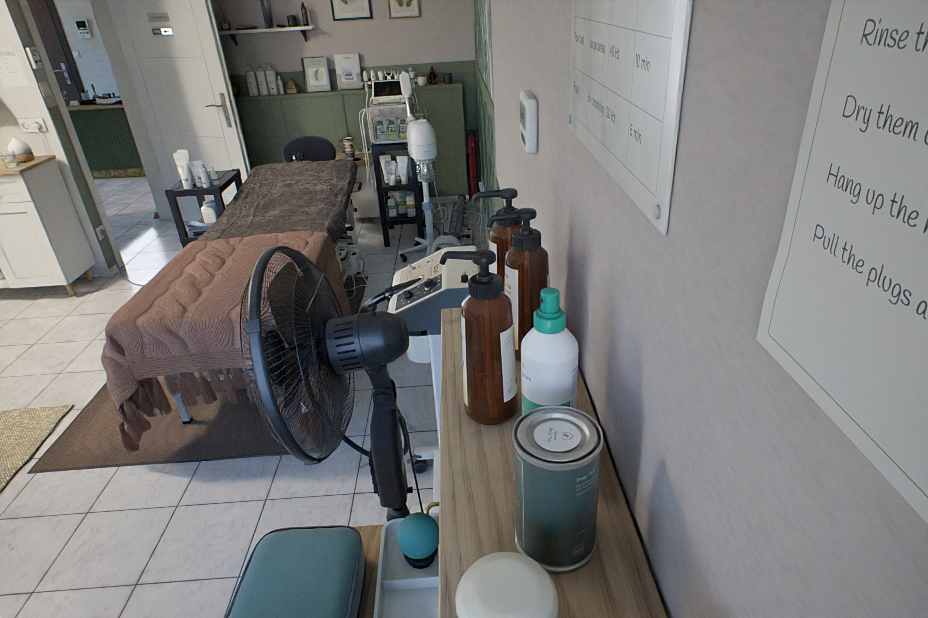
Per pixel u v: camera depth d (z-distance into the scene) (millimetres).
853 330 191
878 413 182
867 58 177
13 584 1981
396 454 1343
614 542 455
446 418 597
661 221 358
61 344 3375
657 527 420
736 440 284
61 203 3816
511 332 549
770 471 254
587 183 571
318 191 3433
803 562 233
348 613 860
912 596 176
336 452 2448
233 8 4563
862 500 195
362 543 987
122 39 4484
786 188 227
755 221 252
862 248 183
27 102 3653
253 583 904
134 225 5130
